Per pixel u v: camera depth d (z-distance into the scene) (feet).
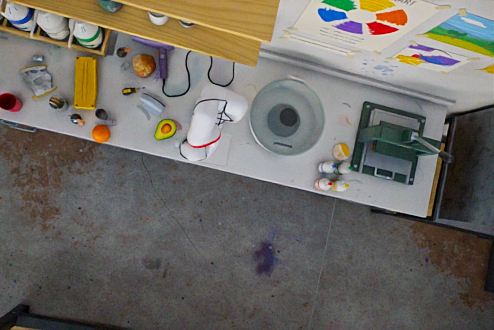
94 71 6.372
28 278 9.057
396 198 7.076
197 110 5.022
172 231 9.480
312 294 9.842
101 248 9.270
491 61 5.331
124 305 9.289
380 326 10.026
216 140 5.446
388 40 5.372
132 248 9.355
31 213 9.112
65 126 6.431
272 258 9.751
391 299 10.086
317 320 9.834
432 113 7.216
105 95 6.524
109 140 6.507
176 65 6.682
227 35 5.338
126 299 9.299
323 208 9.952
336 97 7.005
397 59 5.895
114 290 9.274
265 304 9.691
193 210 9.558
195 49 5.279
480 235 9.555
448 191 7.381
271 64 6.882
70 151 9.261
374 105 7.003
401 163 6.957
